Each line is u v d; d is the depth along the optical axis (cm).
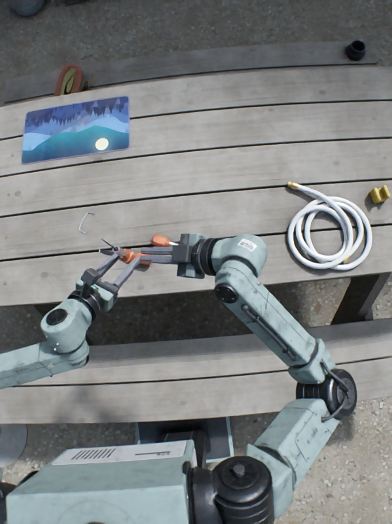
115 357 127.9
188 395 123.8
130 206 106.6
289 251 101.2
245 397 122.5
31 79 156.6
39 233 106.6
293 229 100.7
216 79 114.6
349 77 112.5
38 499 42.2
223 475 45.6
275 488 44.4
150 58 154.7
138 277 102.1
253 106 112.4
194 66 152.3
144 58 154.9
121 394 125.0
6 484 50.3
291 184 103.3
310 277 99.3
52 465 53.5
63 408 124.9
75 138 112.7
